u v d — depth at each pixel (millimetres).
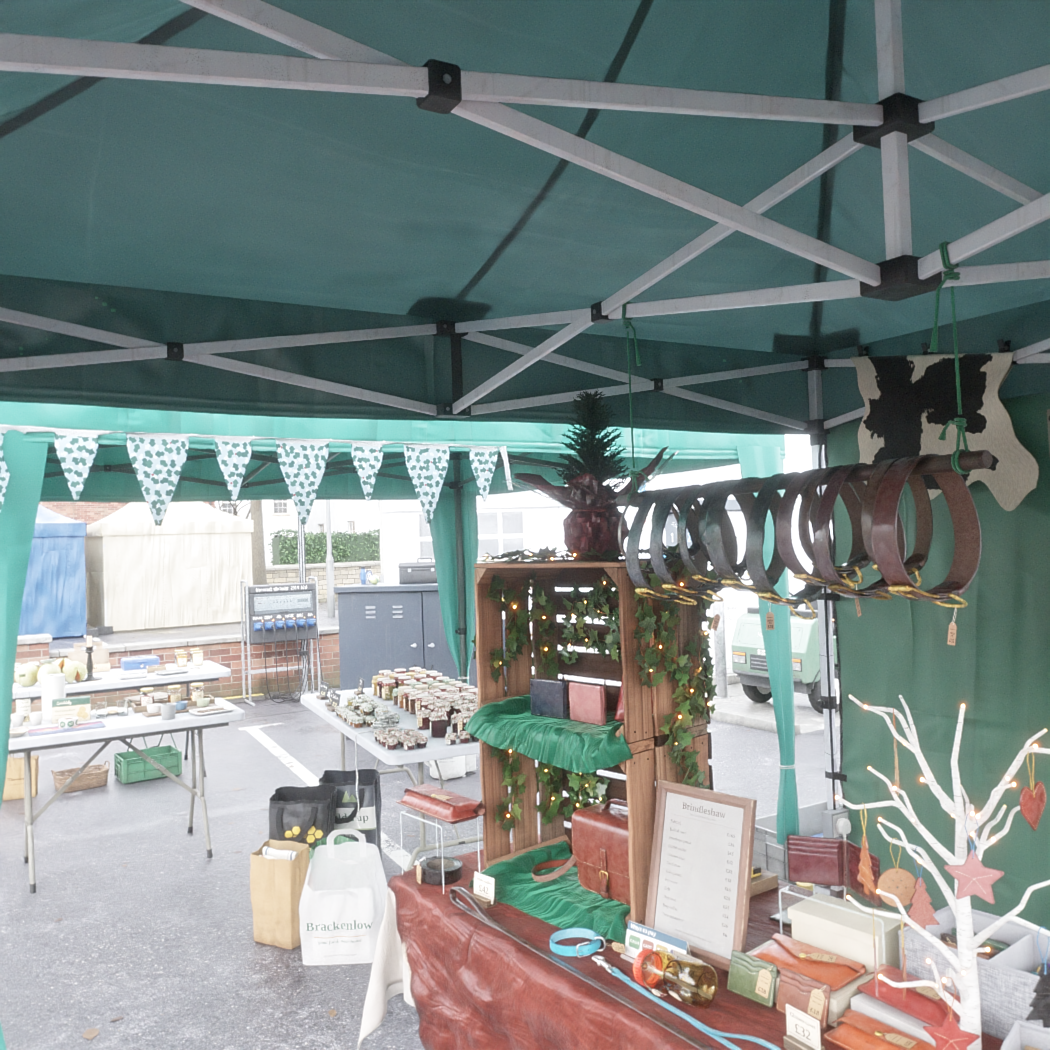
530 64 1878
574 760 2070
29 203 1911
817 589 1554
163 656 9637
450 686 4891
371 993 2358
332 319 2487
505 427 3244
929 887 3038
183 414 2700
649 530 11137
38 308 2126
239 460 2760
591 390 2856
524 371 2793
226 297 2345
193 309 2302
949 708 2972
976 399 2787
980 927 1759
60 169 1852
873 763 3218
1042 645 2714
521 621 2421
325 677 10510
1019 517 2750
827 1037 1548
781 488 1553
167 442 2656
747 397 3245
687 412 3095
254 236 2123
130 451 2603
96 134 1802
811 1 2015
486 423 3208
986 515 2836
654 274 1817
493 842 2357
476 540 6396
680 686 2101
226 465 2739
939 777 2999
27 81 1583
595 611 2423
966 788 2927
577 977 1808
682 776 2111
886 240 1361
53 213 1947
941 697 2992
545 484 2342
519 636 2413
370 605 7652
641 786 2014
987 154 2176
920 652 3055
